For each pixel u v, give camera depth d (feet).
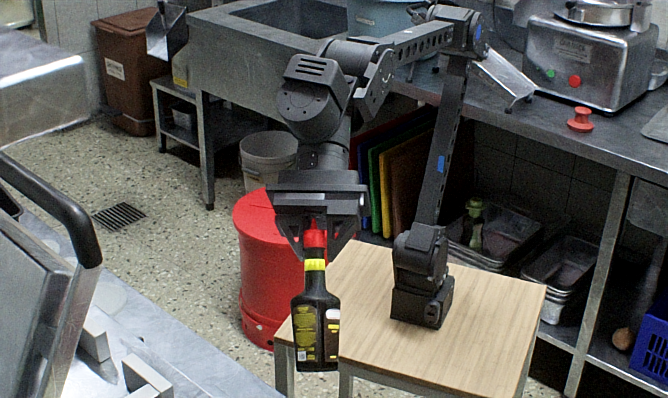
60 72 1.033
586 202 9.138
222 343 8.322
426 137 8.983
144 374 2.974
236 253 9.901
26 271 2.350
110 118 13.666
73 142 12.752
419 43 3.324
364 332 4.475
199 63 9.640
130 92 12.521
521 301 4.765
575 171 9.093
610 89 6.652
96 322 3.485
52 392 2.333
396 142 8.833
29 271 2.340
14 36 1.142
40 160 12.135
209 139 10.330
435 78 7.566
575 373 7.326
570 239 8.134
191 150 12.554
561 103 7.085
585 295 7.905
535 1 7.148
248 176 10.716
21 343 2.320
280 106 2.523
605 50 6.548
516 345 4.387
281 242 7.464
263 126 12.360
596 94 6.767
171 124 12.389
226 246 10.040
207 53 9.451
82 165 12.004
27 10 18.422
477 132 9.905
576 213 9.294
